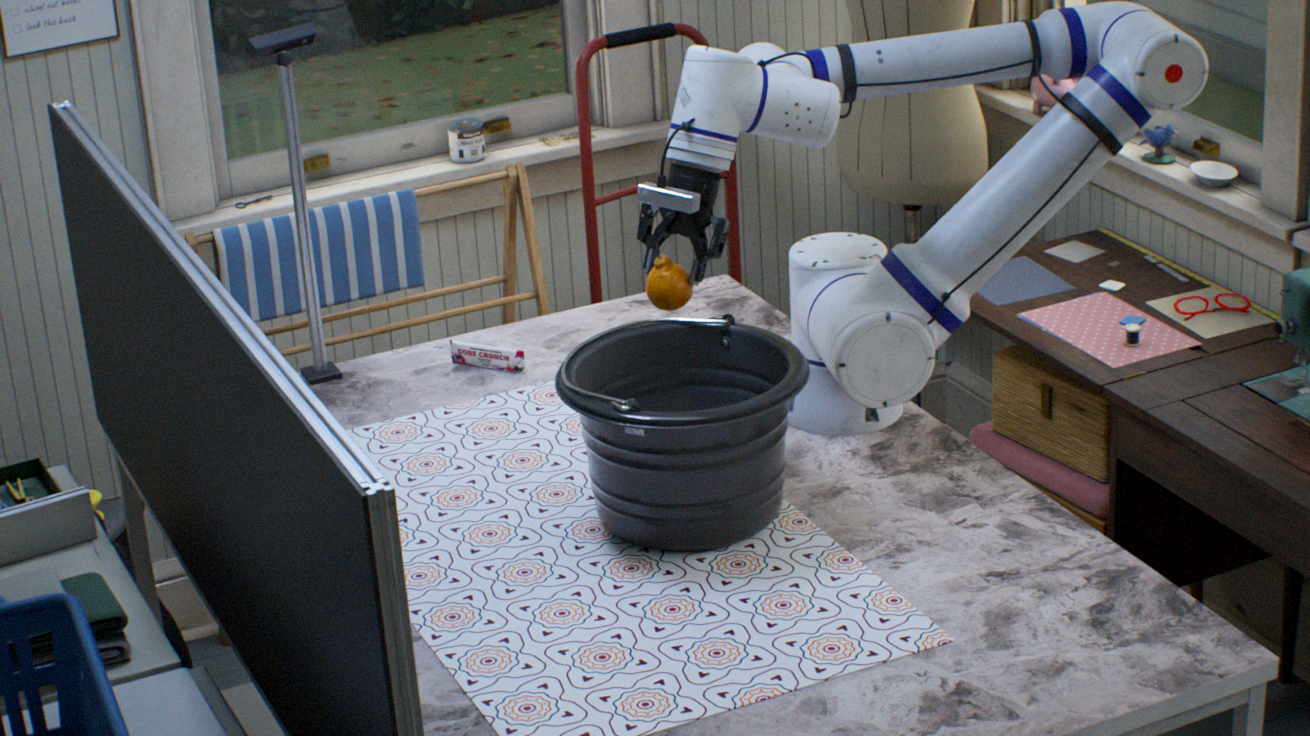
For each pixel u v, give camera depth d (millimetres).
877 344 3469
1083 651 3073
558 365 4046
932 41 3510
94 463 4657
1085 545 3341
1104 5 3549
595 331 4176
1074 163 3440
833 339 3494
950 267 3475
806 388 3735
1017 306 4353
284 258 4312
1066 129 3436
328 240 4341
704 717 2981
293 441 2575
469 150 4726
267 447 2709
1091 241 4641
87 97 4382
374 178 4690
